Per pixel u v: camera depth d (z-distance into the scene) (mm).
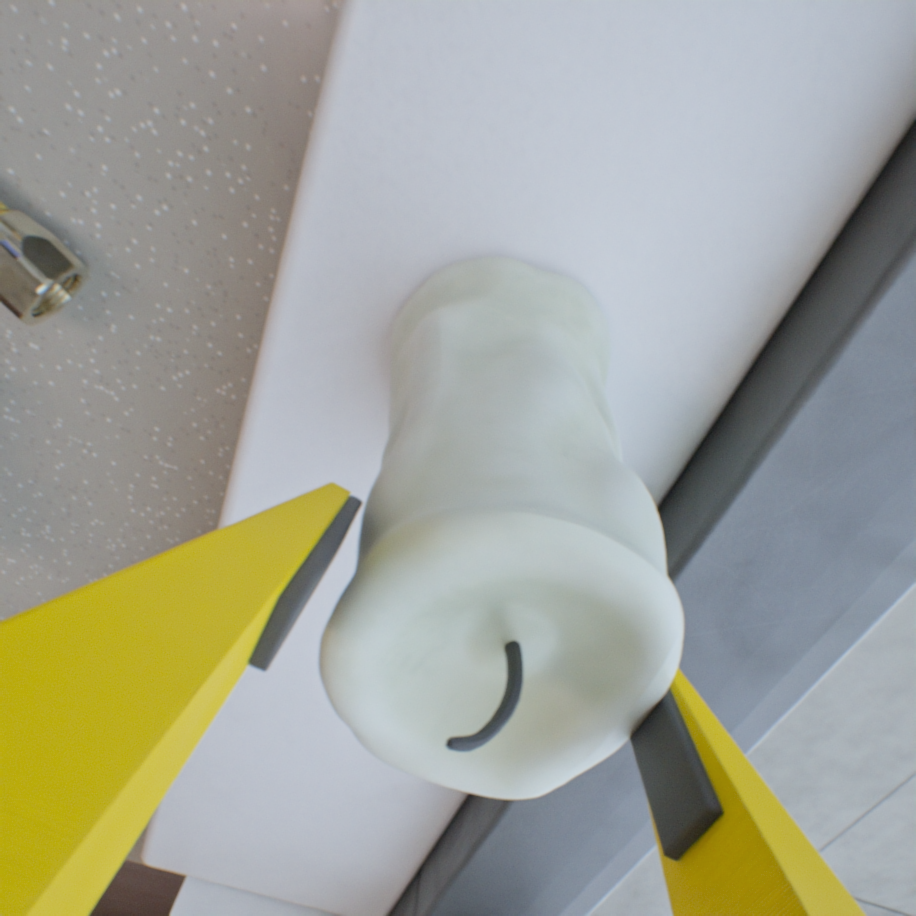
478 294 144
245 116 200
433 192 146
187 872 299
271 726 244
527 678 88
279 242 219
